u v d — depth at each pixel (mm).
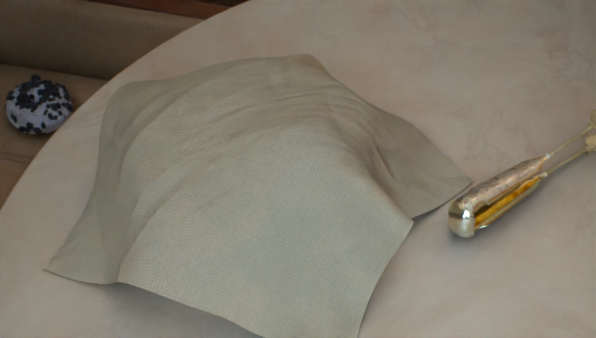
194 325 828
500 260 849
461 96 956
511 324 813
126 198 825
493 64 978
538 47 988
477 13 1019
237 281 791
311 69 868
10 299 852
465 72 974
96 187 887
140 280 784
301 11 1034
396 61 987
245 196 782
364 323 821
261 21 1028
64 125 962
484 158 912
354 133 813
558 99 948
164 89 864
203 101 834
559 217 871
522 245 856
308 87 846
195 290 786
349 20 1023
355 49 999
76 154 939
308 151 778
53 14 1395
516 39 995
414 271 847
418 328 816
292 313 804
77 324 834
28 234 889
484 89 960
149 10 1370
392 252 796
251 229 780
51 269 865
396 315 824
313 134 783
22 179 926
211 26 1028
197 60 1001
